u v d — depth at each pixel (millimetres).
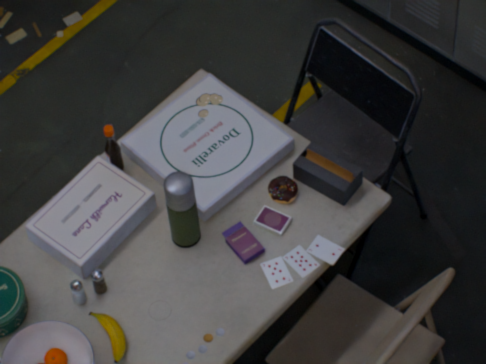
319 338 3920
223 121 3972
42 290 3725
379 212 3837
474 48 4819
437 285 3648
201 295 3690
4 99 5105
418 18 4942
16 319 3624
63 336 3574
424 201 4731
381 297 4516
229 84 5086
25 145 4971
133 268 3751
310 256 3743
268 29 5236
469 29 4767
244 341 3601
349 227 3792
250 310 3654
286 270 3721
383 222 4690
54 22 5322
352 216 3813
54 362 3525
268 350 4424
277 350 3905
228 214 3839
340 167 3816
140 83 5112
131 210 3781
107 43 5240
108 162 3883
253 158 3888
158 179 3899
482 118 4931
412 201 4734
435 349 3878
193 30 5254
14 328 3641
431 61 5101
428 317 3872
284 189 3879
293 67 5118
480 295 4499
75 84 5128
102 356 3595
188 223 3686
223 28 5252
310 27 5231
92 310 3679
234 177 3853
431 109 4967
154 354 3591
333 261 3729
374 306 3972
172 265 3750
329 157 3849
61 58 5209
